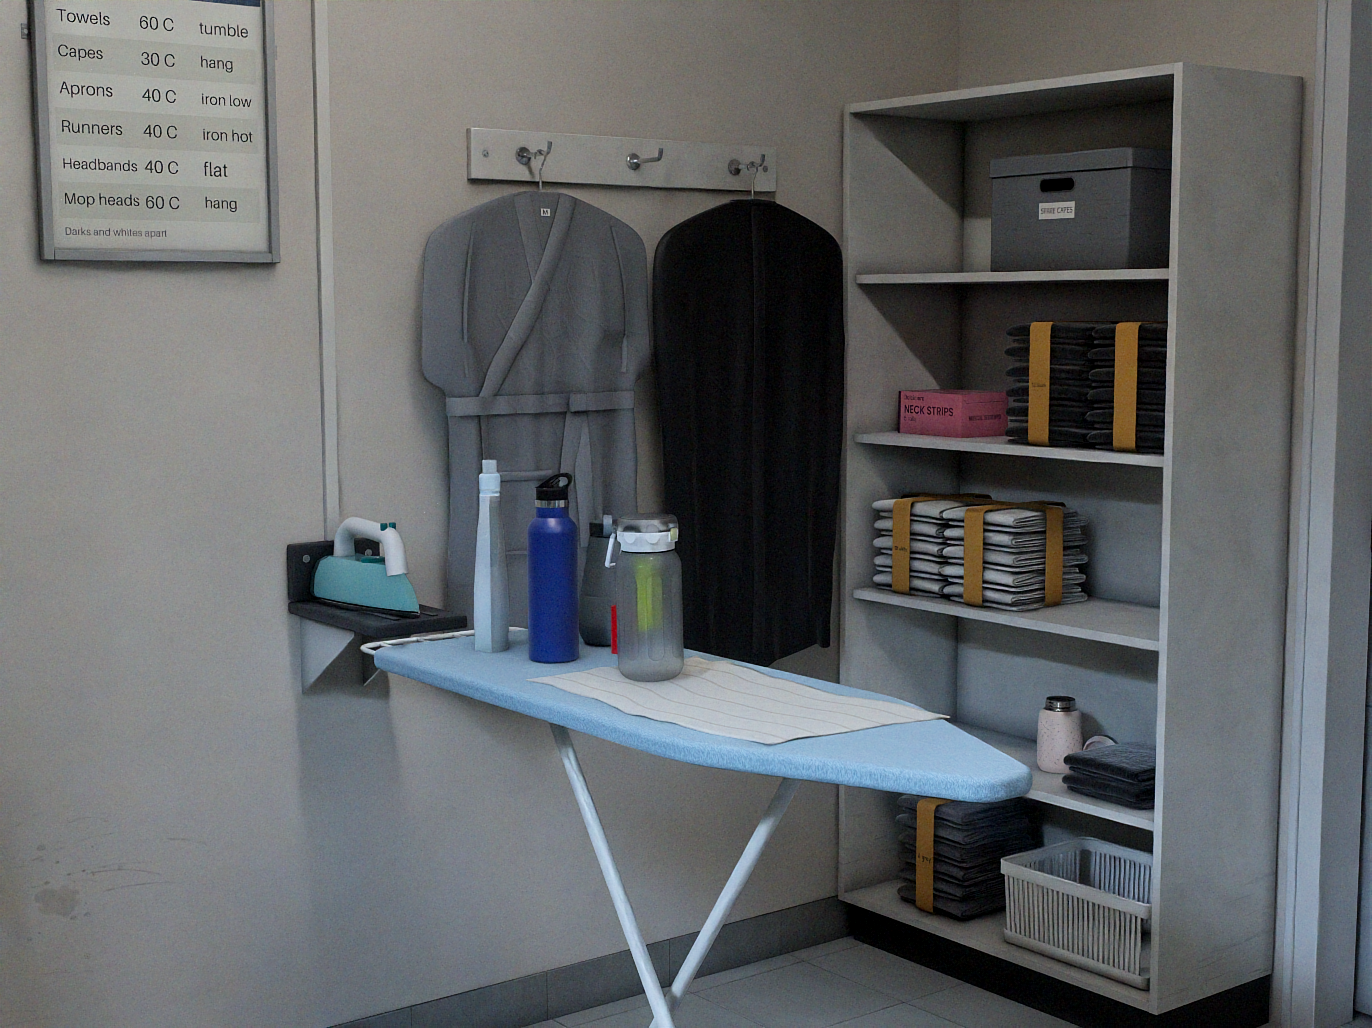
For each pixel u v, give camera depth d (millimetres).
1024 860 3797
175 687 3143
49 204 2919
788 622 3859
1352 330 3443
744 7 3749
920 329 4069
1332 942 3585
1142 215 3414
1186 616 3368
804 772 2128
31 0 2885
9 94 2890
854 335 3952
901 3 4007
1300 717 3536
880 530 4050
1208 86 3272
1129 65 3761
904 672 4133
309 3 3180
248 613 3212
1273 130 3396
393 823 3424
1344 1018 3634
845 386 3957
